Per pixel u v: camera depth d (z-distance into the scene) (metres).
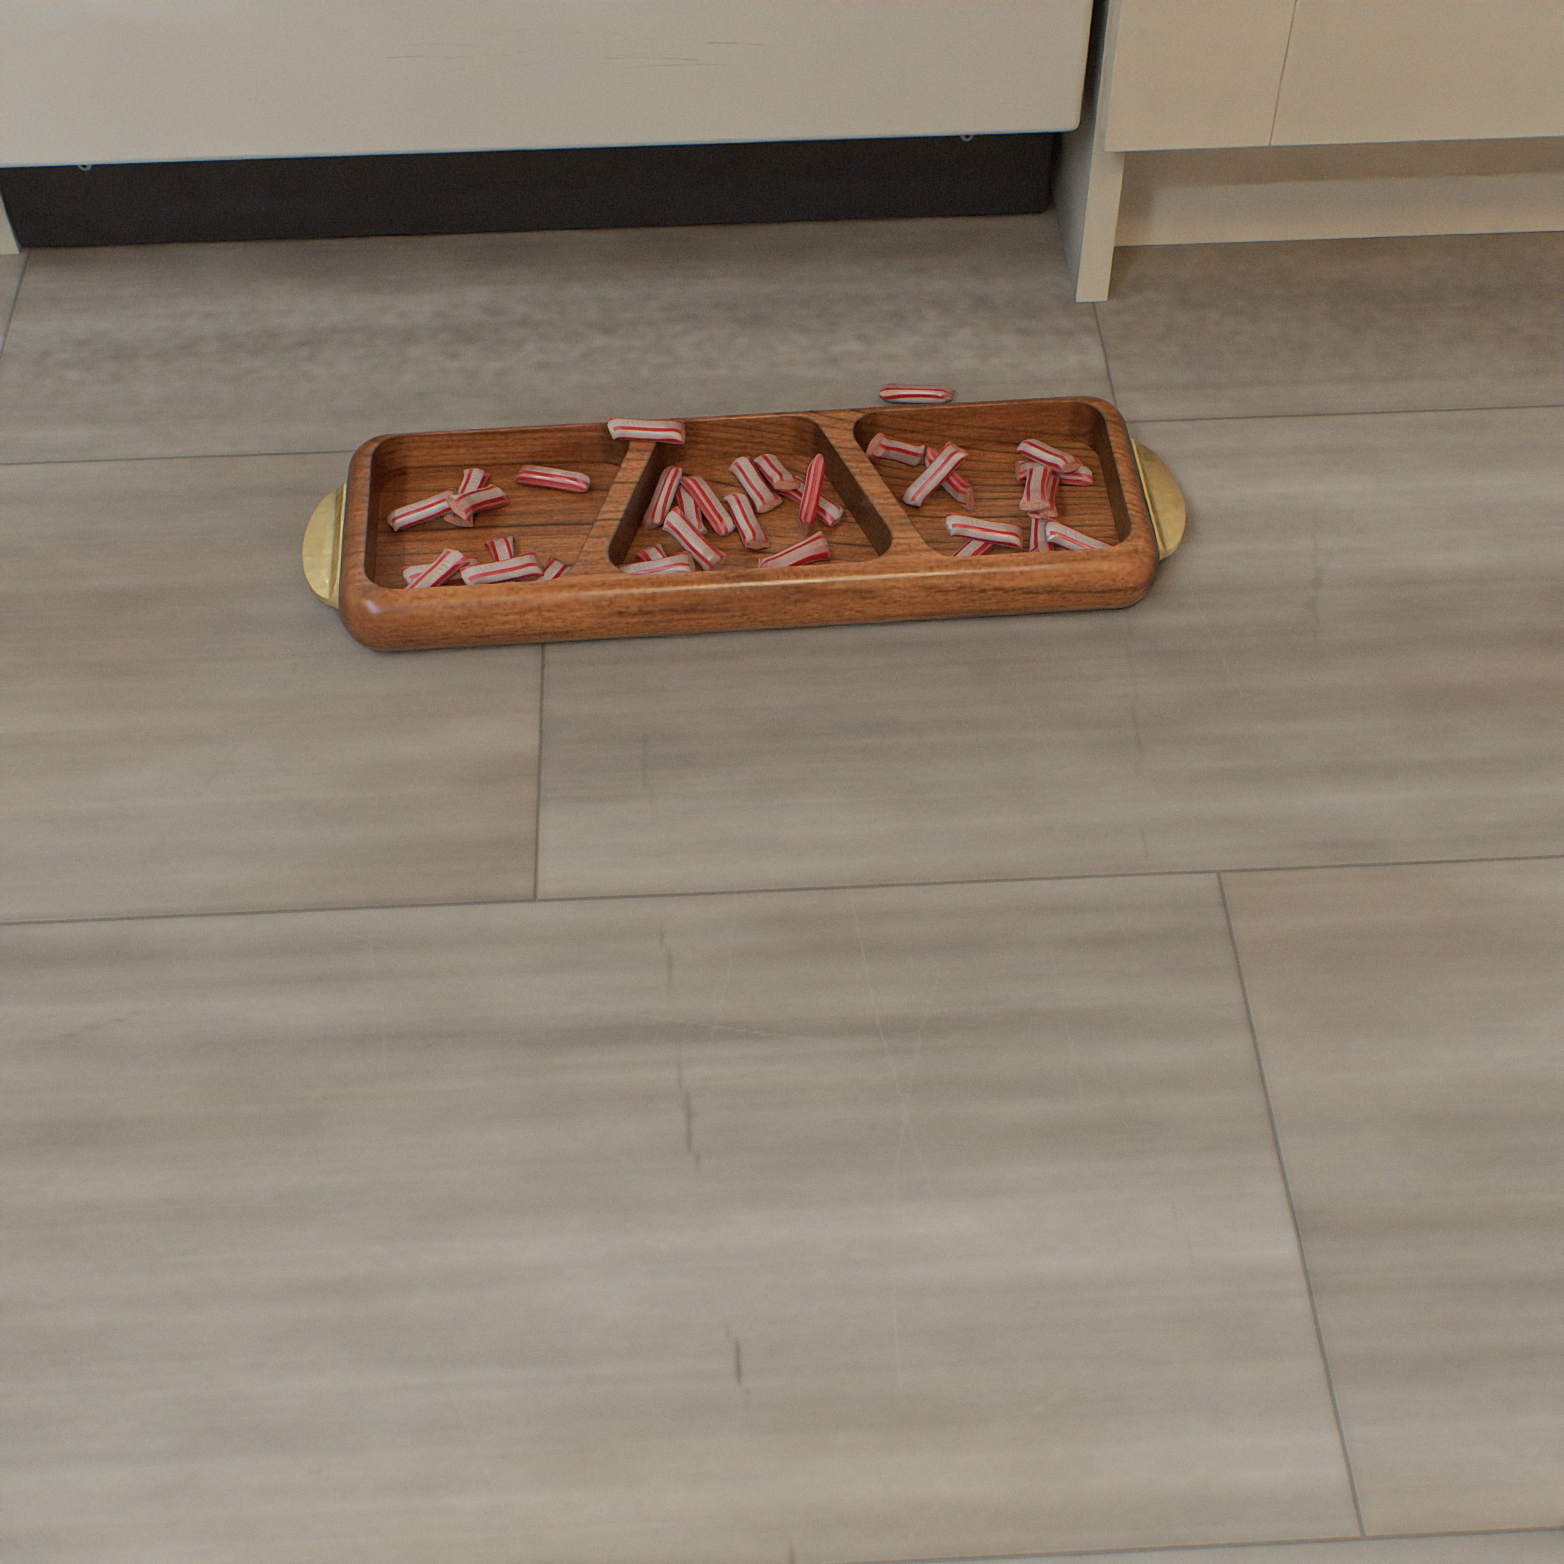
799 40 1.134
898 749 1.053
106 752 1.054
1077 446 1.171
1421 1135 0.917
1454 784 1.037
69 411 1.212
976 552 1.109
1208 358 1.236
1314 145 1.255
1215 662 1.088
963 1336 0.860
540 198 1.290
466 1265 0.881
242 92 1.140
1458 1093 0.929
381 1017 0.957
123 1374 0.852
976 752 1.051
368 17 1.112
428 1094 0.932
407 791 1.038
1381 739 1.055
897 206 1.306
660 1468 0.827
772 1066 0.940
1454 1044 0.945
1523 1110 0.924
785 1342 0.859
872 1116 0.924
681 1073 0.938
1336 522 1.151
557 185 1.284
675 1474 0.825
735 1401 0.844
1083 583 1.082
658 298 1.272
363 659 1.092
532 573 1.092
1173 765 1.046
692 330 1.254
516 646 1.097
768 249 1.301
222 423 1.205
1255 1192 0.900
